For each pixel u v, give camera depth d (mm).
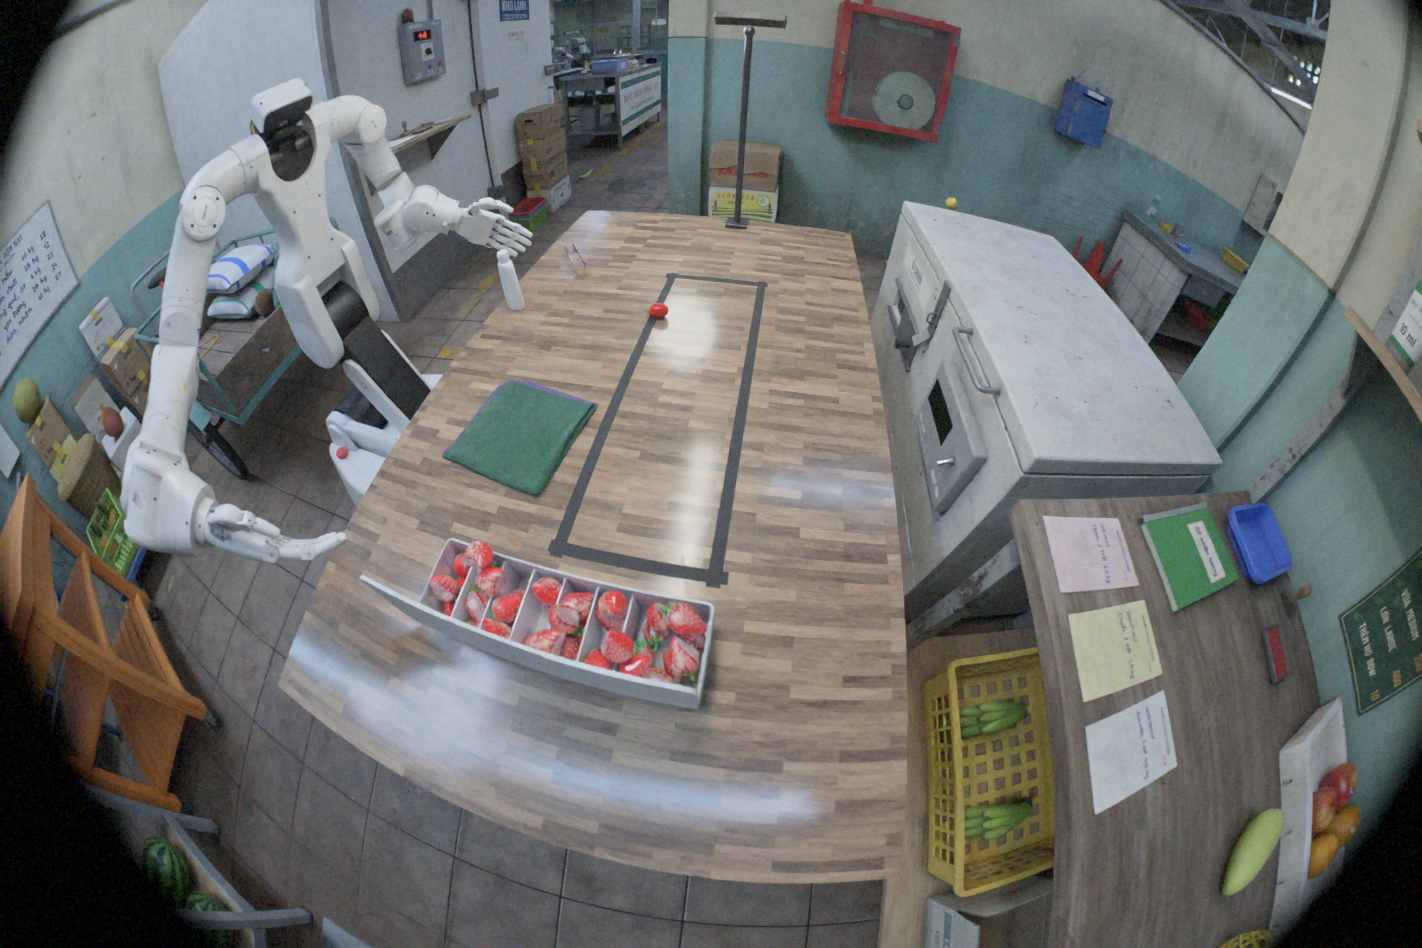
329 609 378
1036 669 790
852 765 343
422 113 1699
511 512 538
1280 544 345
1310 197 271
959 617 655
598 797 303
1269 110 1141
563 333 814
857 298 961
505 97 2319
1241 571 354
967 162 2185
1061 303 846
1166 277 1824
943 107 1822
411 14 1254
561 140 2834
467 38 1804
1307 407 344
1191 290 1744
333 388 1602
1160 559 386
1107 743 246
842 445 661
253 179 393
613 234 1128
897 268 1238
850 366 793
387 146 749
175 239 264
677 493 585
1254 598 315
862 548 539
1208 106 1404
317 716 269
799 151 2286
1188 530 412
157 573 630
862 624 465
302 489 1197
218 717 428
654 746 353
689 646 387
